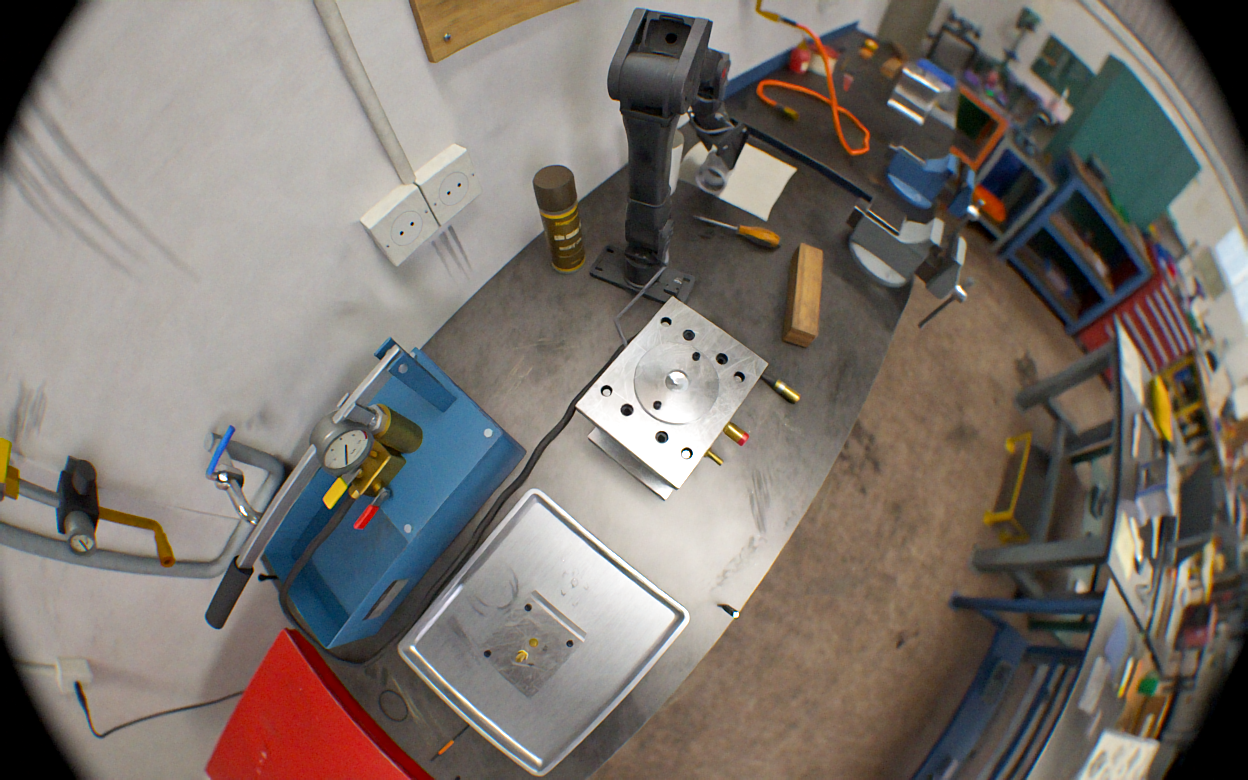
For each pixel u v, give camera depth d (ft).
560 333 2.192
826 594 4.097
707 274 2.329
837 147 2.884
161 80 0.305
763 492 1.878
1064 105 5.448
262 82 0.626
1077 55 3.502
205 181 0.659
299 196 1.027
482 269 2.226
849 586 4.112
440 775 1.318
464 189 1.588
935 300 5.602
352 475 1.290
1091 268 4.064
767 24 2.657
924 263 2.100
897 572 4.125
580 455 1.954
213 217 0.757
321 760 1.194
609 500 1.876
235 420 1.231
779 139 2.873
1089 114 2.675
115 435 0.628
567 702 1.512
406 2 0.813
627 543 1.803
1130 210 2.936
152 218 0.535
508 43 1.281
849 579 4.144
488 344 2.174
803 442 1.963
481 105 1.438
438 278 1.965
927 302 5.580
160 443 0.865
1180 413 3.041
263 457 1.397
